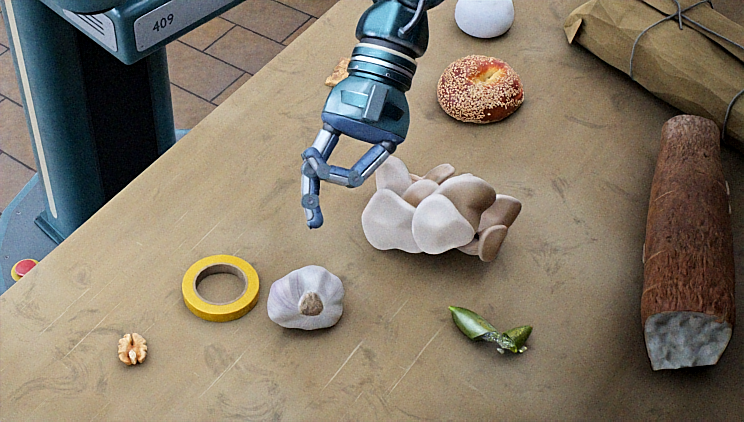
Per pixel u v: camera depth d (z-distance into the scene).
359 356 1.010
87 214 1.765
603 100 1.239
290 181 1.182
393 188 1.111
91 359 1.030
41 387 1.011
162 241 1.133
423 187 1.067
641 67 1.224
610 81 1.262
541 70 1.285
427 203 1.026
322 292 1.013
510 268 1.072
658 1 1.239
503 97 1.213
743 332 0.997
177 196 1.179
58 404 0.996
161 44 1.383
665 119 1.209
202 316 1.052
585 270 1.063
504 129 1.217
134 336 1.033
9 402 1.002
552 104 1.241
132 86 1.693
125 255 1.122
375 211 1.077
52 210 1.791
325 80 1.301
